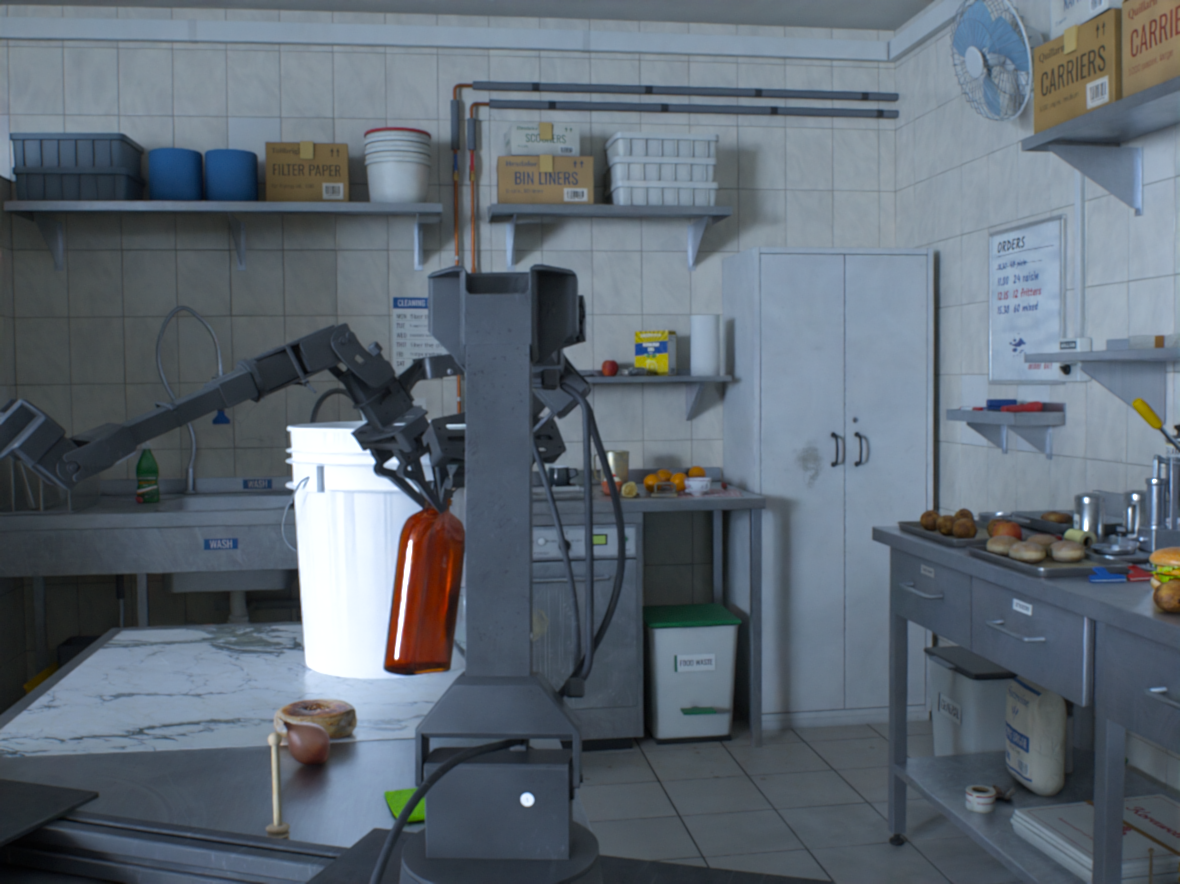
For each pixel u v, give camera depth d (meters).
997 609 2.497
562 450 1.176
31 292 4.195
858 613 4.223
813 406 4.164
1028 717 2.865
